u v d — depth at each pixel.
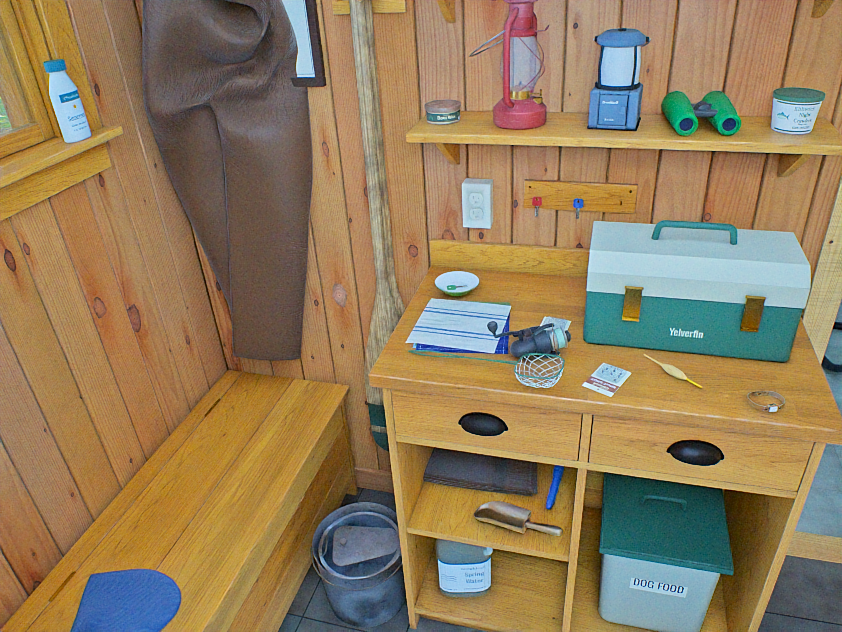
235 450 1.774
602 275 1.259
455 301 1.525
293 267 1.748
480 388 1.243
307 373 2.051
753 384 1.202
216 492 1.641
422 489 1.681
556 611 1.693
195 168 1.623
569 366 1.285
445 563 1.668
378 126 1.508
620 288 1.263
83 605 1.360
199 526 1.548
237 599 1.492
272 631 1.686
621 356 1.303
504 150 1.512
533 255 1.608
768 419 1.117
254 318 1.833
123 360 1.654
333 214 1.726
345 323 1.906
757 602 1.385
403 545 1.599
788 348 1.233
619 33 1.203
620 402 1.181
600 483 1.929
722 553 1.459
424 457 1.686
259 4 1.402
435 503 1.637
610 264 1.258
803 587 1.811
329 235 1.764
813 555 1.897
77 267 1.477
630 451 1.255
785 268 1.182
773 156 1.360
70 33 1.373
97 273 1.540
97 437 1.587
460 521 1.583
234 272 1.768
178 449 1.794
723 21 1.259
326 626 1.800
